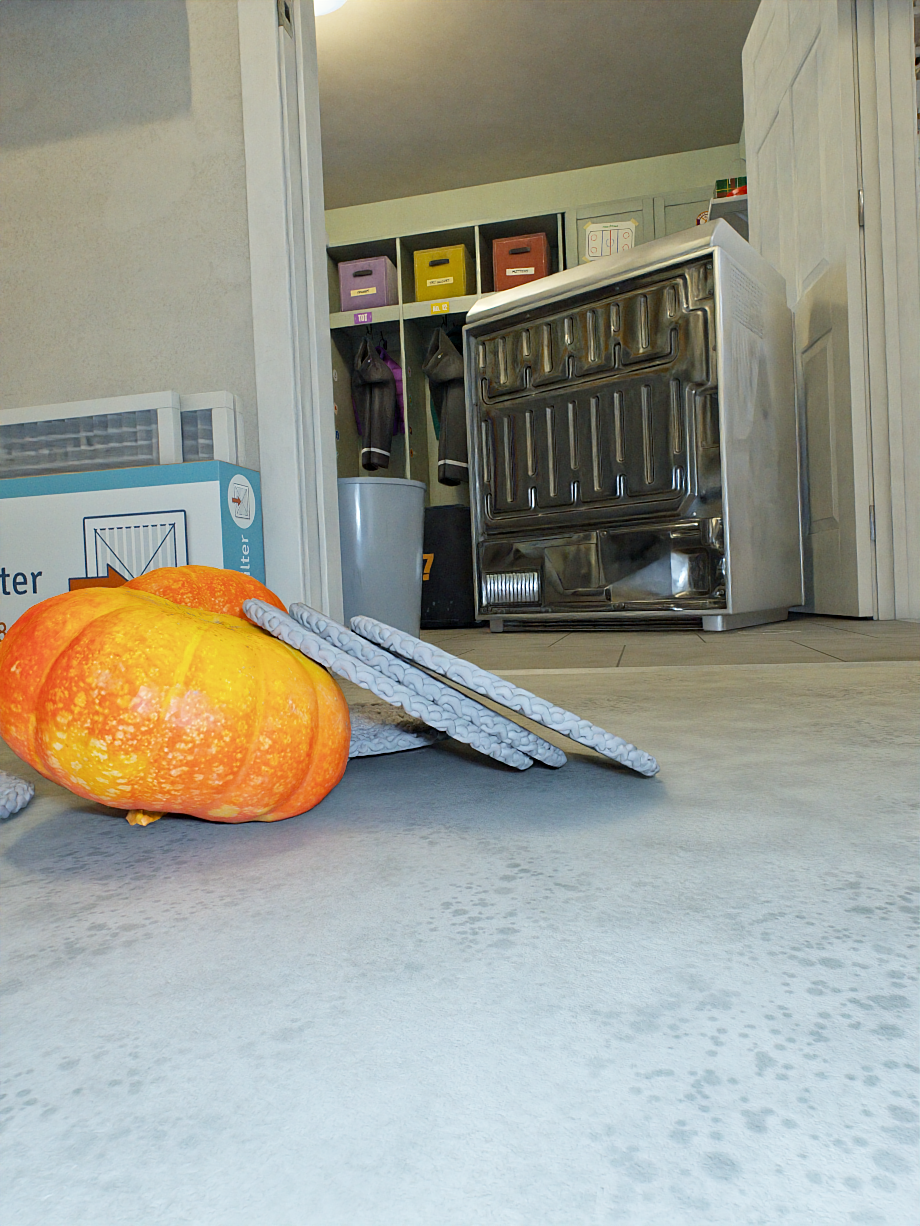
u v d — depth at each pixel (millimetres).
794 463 2187
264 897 304
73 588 1041
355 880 318
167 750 338
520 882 308
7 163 1190
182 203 1127
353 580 1269
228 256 1113
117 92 1146
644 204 3857
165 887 320
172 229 1132
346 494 1256
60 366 1179
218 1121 173
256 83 1084
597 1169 154
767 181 2589
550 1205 146
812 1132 162
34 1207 151
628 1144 161
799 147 2283
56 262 1176
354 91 3585
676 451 1855
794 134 2333
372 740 519
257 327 1093
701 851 334
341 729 402
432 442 4549
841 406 2054
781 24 2382
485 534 2225
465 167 4266
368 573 1272
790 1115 167
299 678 385
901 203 1957
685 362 1827
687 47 3391
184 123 1123
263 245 1088
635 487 1919
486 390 2201
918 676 869
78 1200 152
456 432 4143
